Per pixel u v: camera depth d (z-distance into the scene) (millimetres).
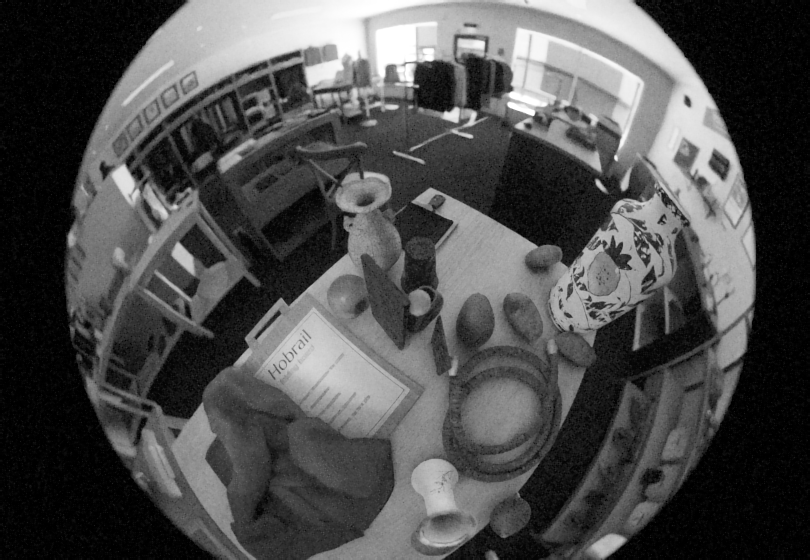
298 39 2589
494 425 271
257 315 1320
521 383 308
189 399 828
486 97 2574
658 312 913
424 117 3540
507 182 1373
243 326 1263
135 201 532
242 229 1231
